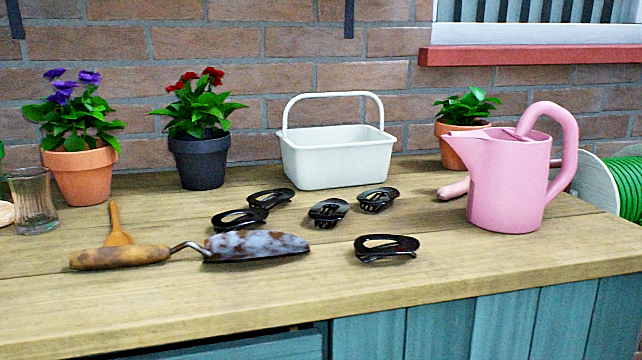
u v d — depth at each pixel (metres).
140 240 0.686
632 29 1.321
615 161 1.128
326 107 1.070
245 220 0.704
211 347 0.560
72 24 0.897
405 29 1.063
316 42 1.021
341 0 1.008
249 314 0.525
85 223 0.744
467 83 1.144
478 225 0.734
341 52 1.041
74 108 0.783
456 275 0.595
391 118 1.119
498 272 0.602
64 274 0.592
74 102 0.777
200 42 0.962
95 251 0.594
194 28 0.952
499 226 0.712
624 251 0.660
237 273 0.597
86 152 0.767
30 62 0.898
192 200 0.844
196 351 0.553
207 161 0.868
